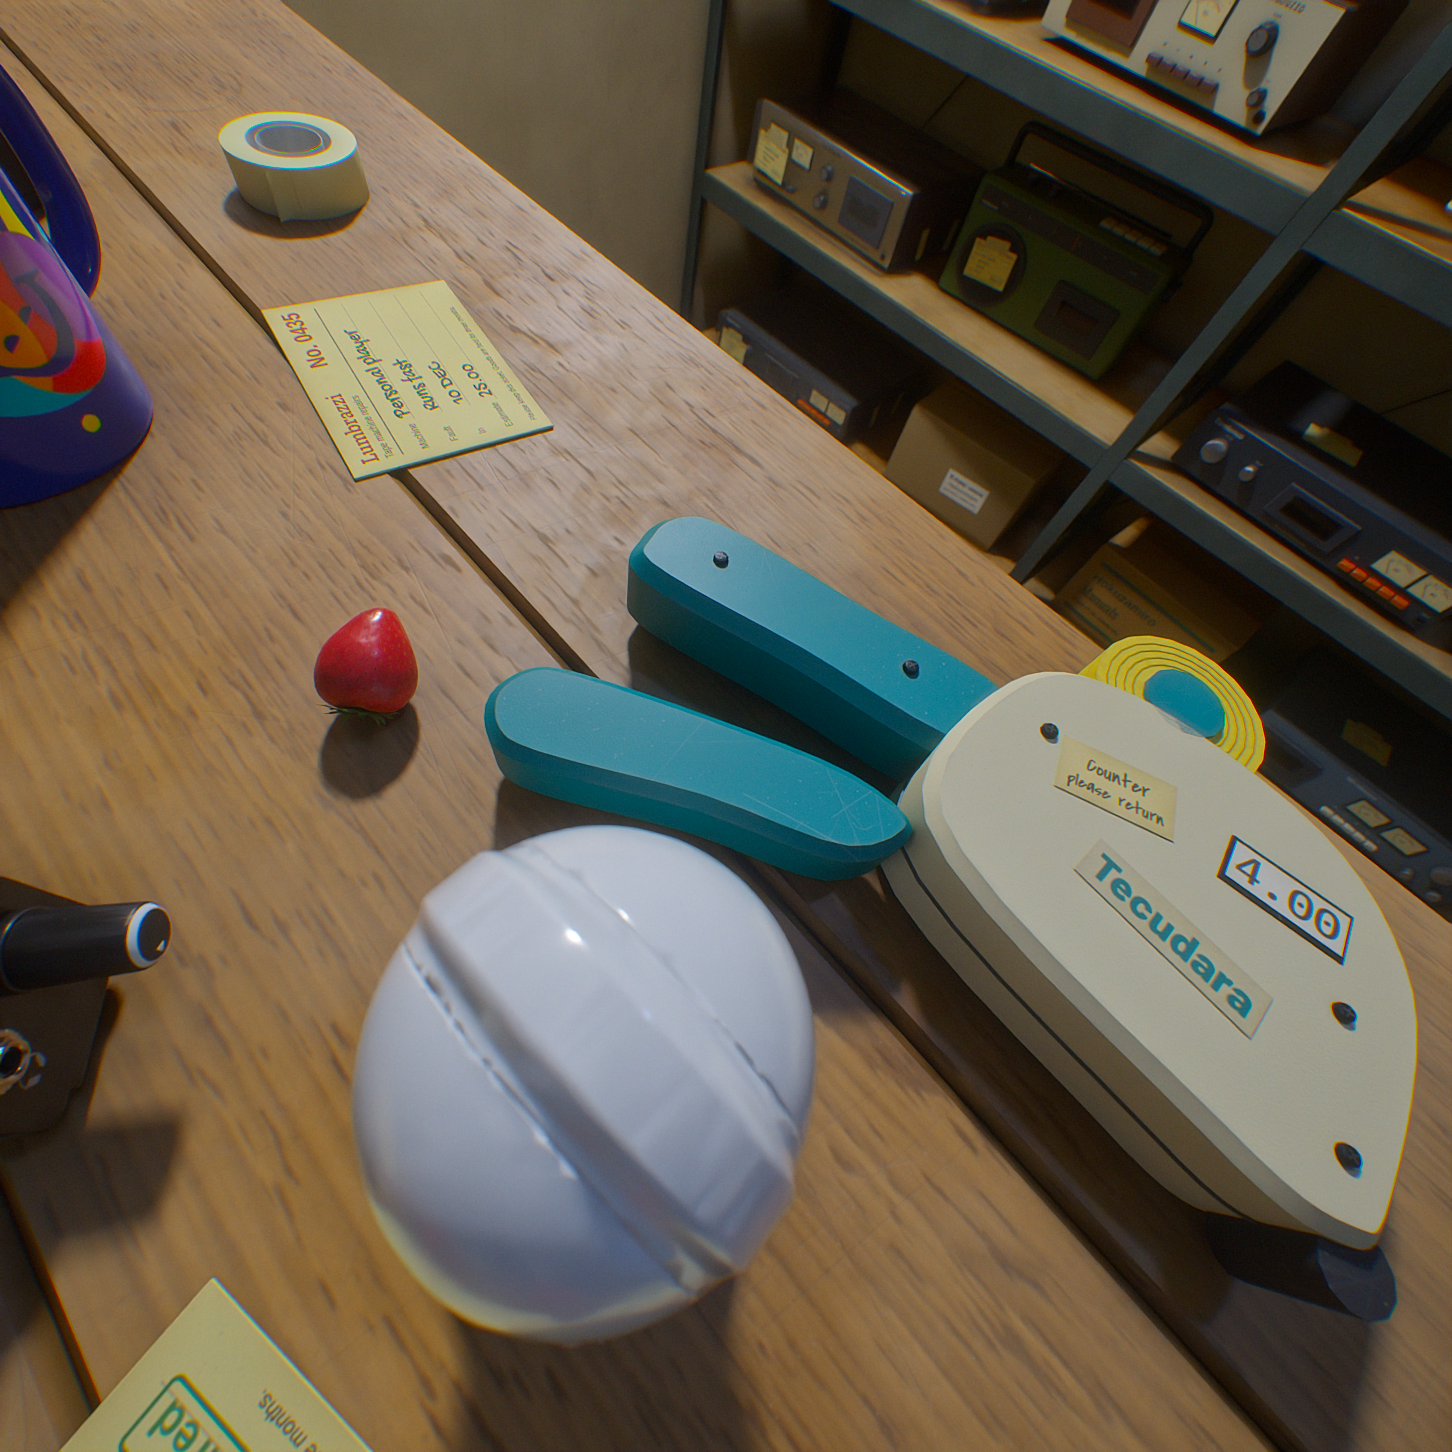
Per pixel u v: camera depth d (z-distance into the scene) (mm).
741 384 277
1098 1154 150
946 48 960
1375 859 1175
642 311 293
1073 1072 147
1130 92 874
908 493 1489
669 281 1561
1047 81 898
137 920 114
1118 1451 125
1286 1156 122
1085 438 1108
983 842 145
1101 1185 147
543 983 62
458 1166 60
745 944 76
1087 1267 139
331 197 288
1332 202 769
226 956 144
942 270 1312
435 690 184
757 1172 64
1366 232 762
